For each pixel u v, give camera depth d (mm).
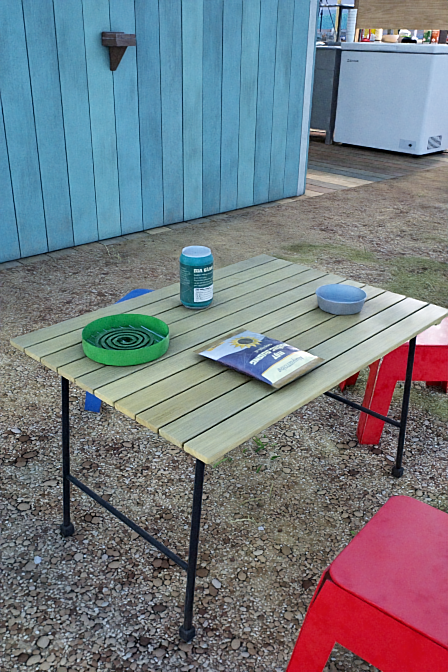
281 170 3959
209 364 1113
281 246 3173
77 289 2609
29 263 2885
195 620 1159
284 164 3960
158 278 2739
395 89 5352
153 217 3390
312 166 5064
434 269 2901
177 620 1158
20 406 1801
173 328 1244
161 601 1196
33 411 1779
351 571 912
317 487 1502
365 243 3241
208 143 3483
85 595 1206
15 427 1706
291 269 1562
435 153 5703
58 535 1347
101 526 1373
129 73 3007
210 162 3538
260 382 1059
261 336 1155
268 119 3735
